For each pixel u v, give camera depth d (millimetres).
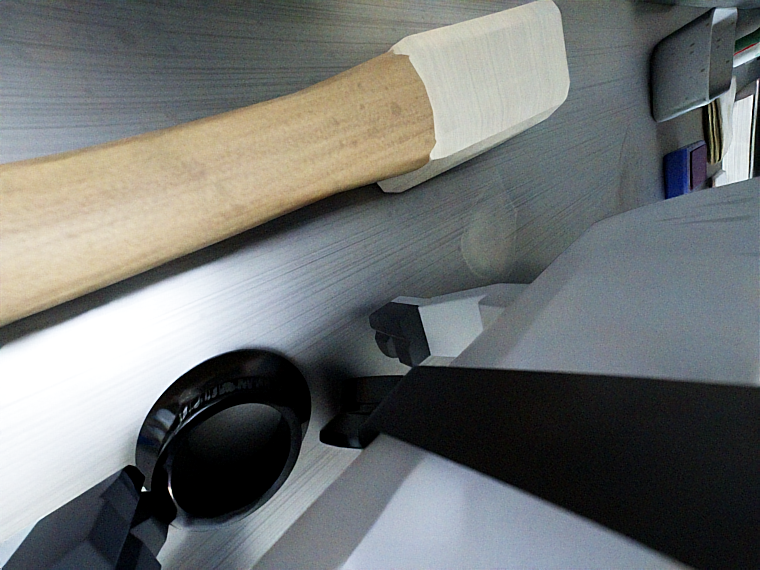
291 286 75
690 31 227
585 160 185
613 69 205
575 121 175
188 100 62
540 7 70
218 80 65
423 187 103
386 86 53
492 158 127
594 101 190
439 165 66
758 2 451
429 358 106
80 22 53
